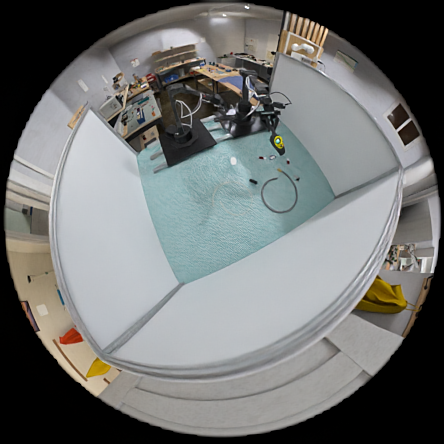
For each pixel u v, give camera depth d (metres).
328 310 0.087
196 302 0.362
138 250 0.499
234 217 0.756
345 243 0.210
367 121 0.202
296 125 0.756
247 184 0.783
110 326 0.163
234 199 0.771
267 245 0.722
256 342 0.117
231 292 0.339
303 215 0.745
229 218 0.756
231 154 0.820
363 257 0.124
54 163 0.185
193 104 2.012
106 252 0.305
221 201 0.772
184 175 0.806
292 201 0.760
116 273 0.308
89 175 0.303
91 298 0.163
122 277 0.326
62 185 0.161
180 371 0.072
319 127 0.570
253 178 0.789
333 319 0.073
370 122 0.186
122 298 0.273
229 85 1.133
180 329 0.216
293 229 0.733
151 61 1.157
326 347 0.126
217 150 0.828
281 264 0.355
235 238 0.738
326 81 0.242
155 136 1.651
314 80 0.305
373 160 0.303
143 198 0.767
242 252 0.725
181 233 0.750
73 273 0.144
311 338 0.073
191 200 0.778
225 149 0.827
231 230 0.745
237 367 0.070
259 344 0.111
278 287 0.242
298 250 0.378
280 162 0.804
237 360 0.082
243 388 0.107
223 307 0.267
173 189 0.793
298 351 0.069
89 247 0.238
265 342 0.110
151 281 0.475
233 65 1.990
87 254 0.220
